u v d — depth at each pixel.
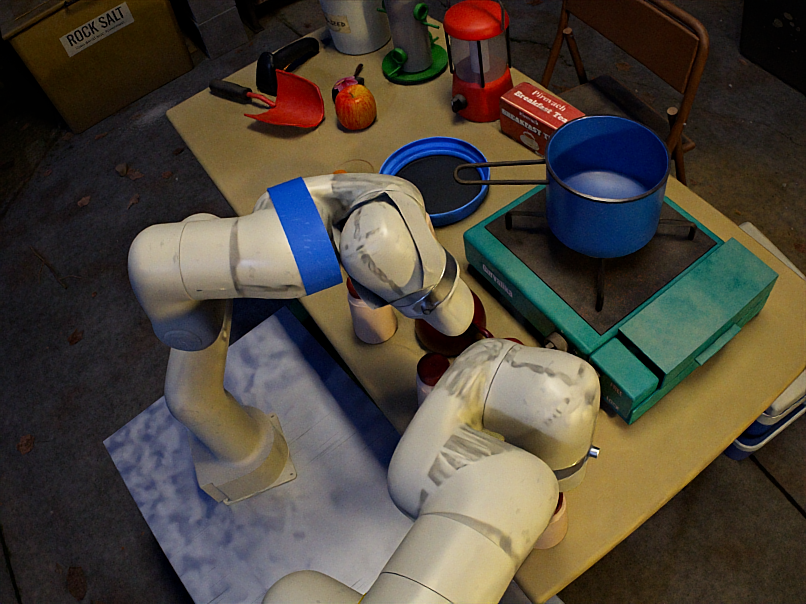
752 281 0.773
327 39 1.398
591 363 0.780
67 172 2.513
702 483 1.408
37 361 1.969
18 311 2.114
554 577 0.706
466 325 0.674
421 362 0.772
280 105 1.271
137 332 1.959
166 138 2.498
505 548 0.415
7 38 2.165
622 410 0.773
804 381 1.161
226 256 0.606
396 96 1.235
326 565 0.955
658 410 0.796
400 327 0.936
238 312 1.932
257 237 0.606
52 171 2.542
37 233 2.331
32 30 2.216
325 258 0.606
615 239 0.770
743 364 0.806
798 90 2.077
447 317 0.657
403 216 0.601
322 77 1.315
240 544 0.995
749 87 2.121
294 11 2.892
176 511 1.045
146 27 2.492
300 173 1.156
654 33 1.198
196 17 2.594
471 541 0.410
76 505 1.654
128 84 2.629
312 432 1.088
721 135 2.008
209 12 2.613
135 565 1.532
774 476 1.377
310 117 1.228
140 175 2.391
